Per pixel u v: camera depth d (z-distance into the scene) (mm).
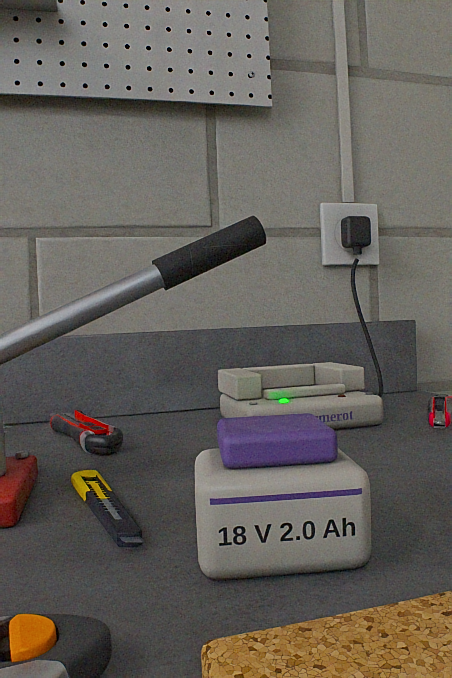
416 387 708
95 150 617
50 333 316
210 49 623
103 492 313
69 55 584
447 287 741
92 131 616
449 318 743
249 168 664
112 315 627
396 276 720
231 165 658
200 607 190
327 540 207
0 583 213
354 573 210
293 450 214
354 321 706
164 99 611
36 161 601
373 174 707
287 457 214
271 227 674
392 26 710
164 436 493
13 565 229
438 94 731
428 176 729
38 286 607
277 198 674
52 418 534
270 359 655
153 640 170
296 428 221
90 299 321
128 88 601
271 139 671
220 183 655
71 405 598
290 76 676
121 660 160
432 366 738
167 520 279
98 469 386
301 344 665
